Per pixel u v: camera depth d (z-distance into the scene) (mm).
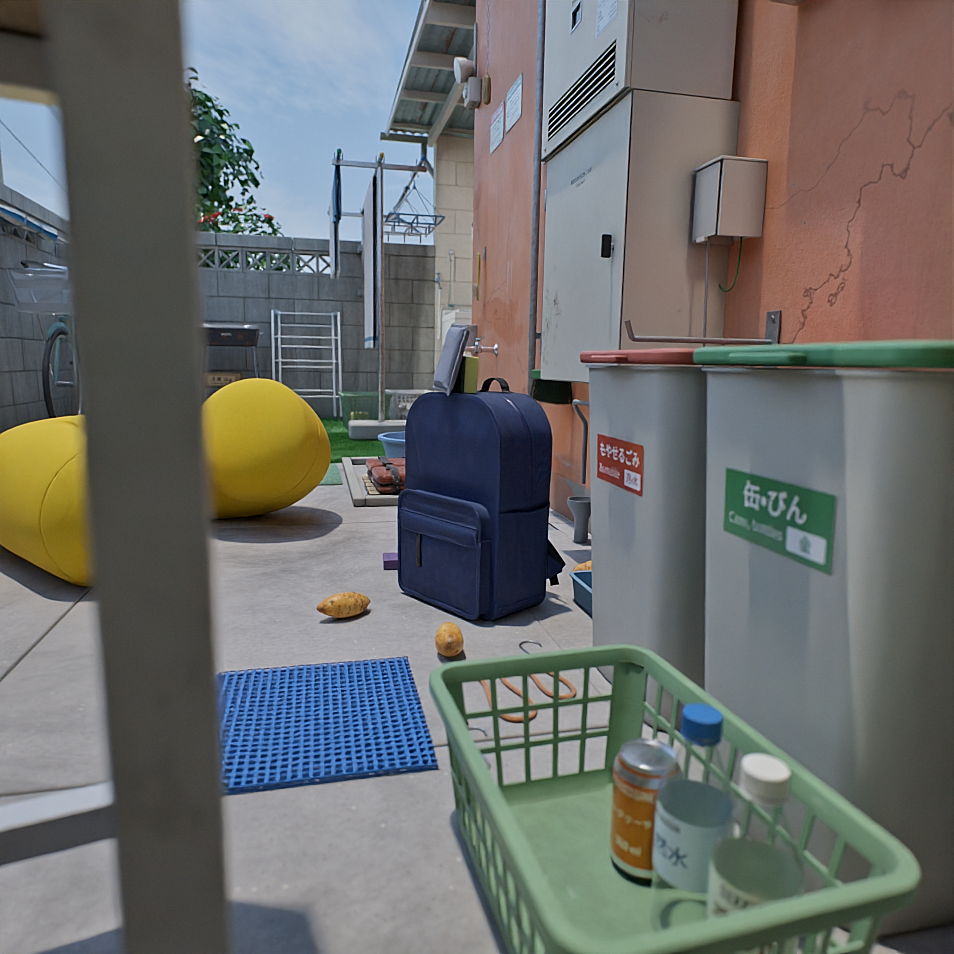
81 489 1391
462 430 1323
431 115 5568
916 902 604
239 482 1856
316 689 1038
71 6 194
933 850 595
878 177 984
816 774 623
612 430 1008
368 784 816
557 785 794
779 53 1185
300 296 5724
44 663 1122
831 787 605
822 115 1089
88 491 215
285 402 1915
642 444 913
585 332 1479
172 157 211
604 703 1020
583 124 1554
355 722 938
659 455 872
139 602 227
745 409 690
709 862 565
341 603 1312
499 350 3018
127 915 241
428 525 1381
